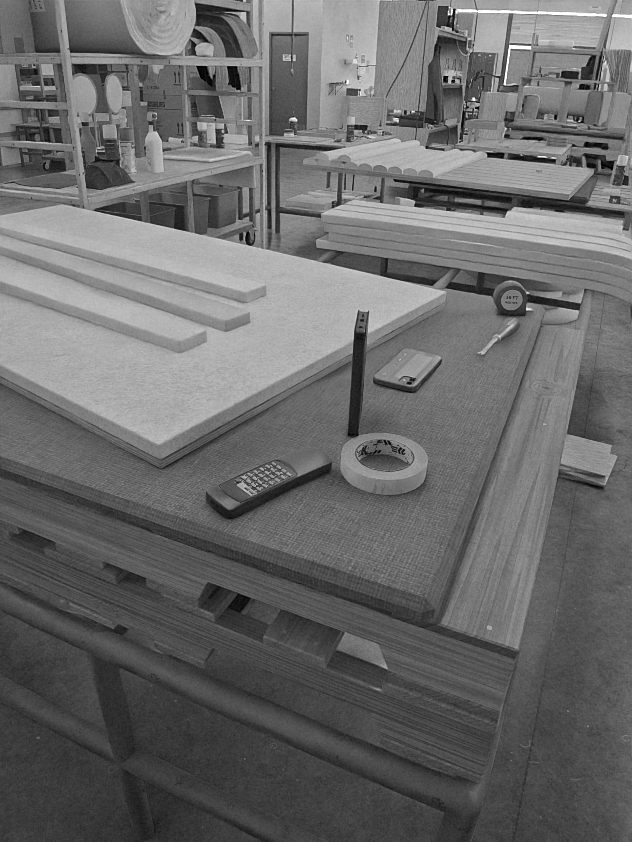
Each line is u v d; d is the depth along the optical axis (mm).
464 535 800
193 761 1381
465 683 695
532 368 1255
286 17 12516
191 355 1083
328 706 1517
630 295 2479
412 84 6939
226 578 786
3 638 1656
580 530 2133
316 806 1302
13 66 8609
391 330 1272
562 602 1838
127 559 858
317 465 836
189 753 1397
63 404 948
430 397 1054
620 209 3544
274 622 821
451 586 720
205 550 778
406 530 751
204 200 4580
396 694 744
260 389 979
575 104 10196
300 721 826
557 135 6847
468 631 662
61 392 951
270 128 13715
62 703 1494
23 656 1608
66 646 1644
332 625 743
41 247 1584
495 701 689
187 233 1845
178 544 795
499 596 708
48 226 1891
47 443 893
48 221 1950
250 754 1401
